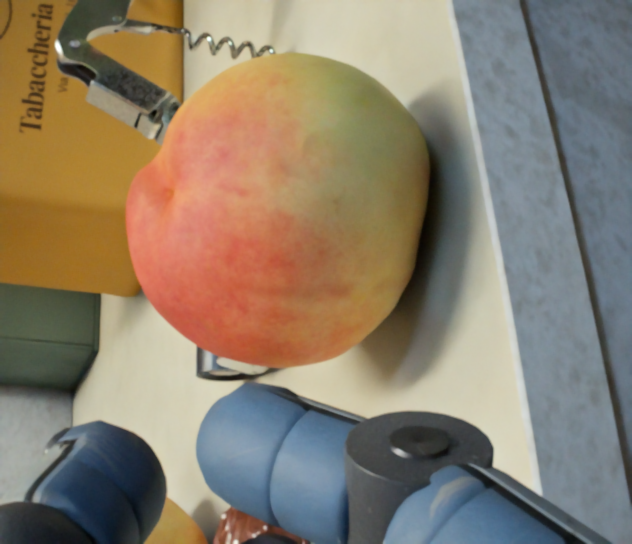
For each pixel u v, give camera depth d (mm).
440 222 248
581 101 286
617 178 277
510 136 243
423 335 250
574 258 233
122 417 566
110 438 121
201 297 222
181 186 221
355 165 218
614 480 208
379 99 230
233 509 318
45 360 667
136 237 238
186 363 450
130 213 243
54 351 651
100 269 529
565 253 233
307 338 229
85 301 665
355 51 311
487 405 219
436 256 248
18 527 101
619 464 211
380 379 269
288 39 372
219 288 219
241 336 227
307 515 100
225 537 313
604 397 217
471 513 86
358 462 95
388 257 229
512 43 261
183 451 440
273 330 225
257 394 110
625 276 260
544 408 208
